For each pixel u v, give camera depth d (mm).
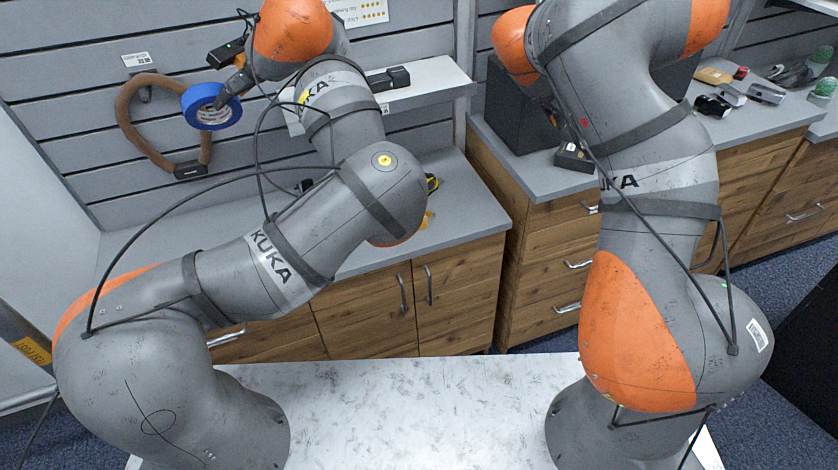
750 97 1509
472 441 891
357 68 804
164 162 1222
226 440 734
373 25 1202
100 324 573
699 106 1451
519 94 1223
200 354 622
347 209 639
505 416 922
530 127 1273
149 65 1085
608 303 572
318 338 1385
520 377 978
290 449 895
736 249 1939
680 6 523
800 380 1653
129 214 1321
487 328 1710
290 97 1192
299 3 797
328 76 760
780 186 1693
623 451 718
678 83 1361
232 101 1056
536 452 873
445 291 1453
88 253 1398
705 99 1435
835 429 1615
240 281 625
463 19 1313
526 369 990
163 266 646
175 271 635
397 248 1247
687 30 537
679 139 535
